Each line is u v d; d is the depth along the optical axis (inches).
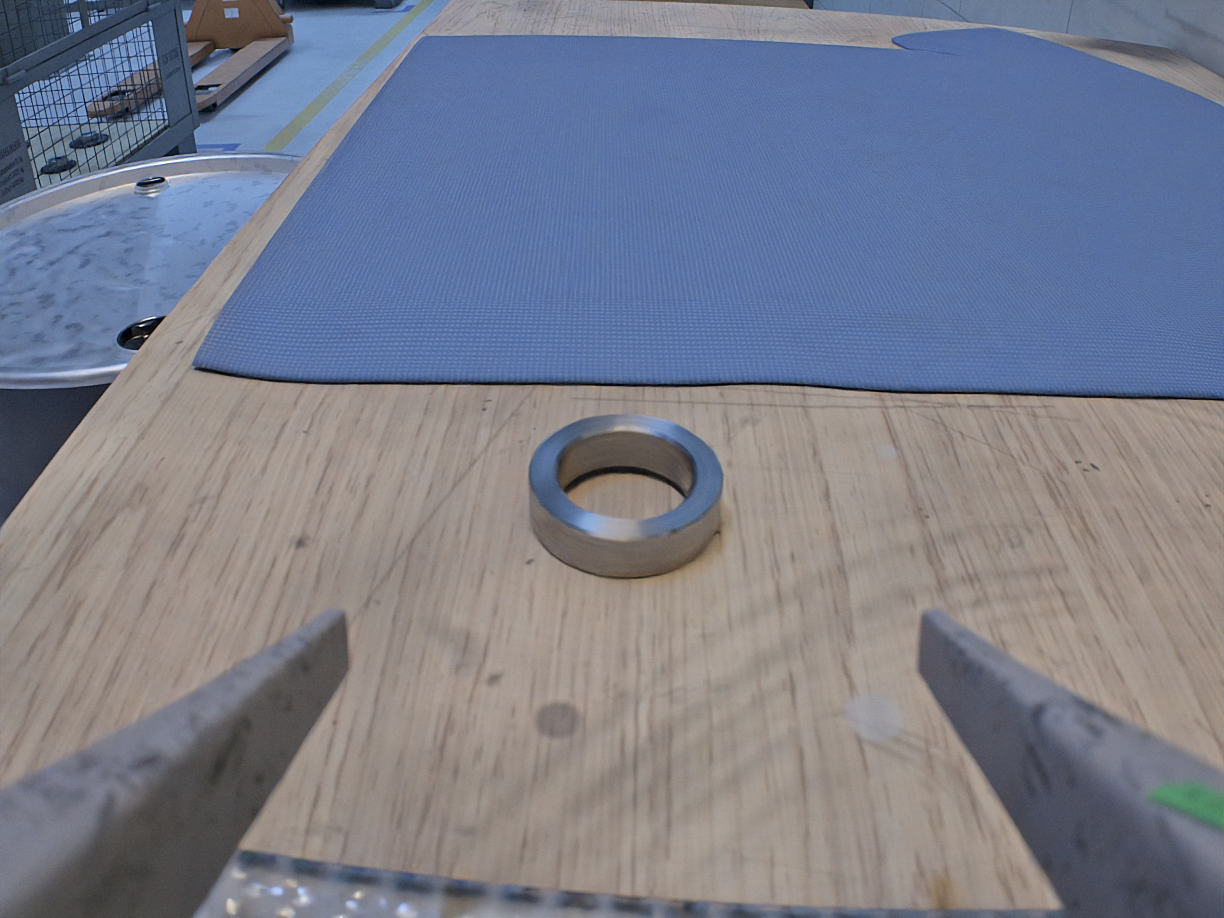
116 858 3.22
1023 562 10.92
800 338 14.87
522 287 16.00
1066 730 4.02
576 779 8.49
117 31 99.76
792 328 15.11
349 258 16.88
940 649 5.78
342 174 20.29
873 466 12.41
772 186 20.13
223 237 33.83
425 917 7.34
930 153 22.46
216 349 14.26
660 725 9.01
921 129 24.06
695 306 15.59
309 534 11.12
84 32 92.91
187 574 10.50
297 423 12.97
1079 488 12.09
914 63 30.28
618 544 10.31
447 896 7.50
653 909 7.45
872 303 15.84
